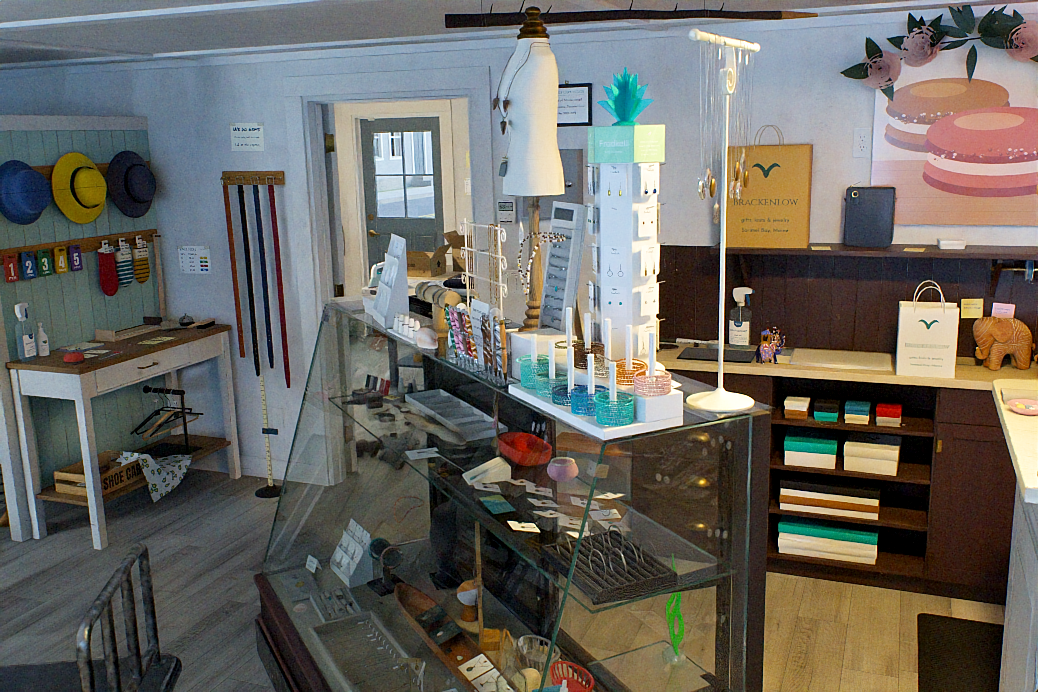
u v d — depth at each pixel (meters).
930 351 3.537
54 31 3.627
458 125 8.246
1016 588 2.527
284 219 4.915
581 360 1.920
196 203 5.100
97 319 4.869
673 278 4.217
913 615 3.632
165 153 5.108
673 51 4.024
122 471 4.569
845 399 4.027
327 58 4.630
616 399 1.750
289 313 5.023
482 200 4.466
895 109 3.727
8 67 5.007
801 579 3.942
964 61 3.607
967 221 3.714
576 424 1.759
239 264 5.078
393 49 4.474
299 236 4.881
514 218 4.419
